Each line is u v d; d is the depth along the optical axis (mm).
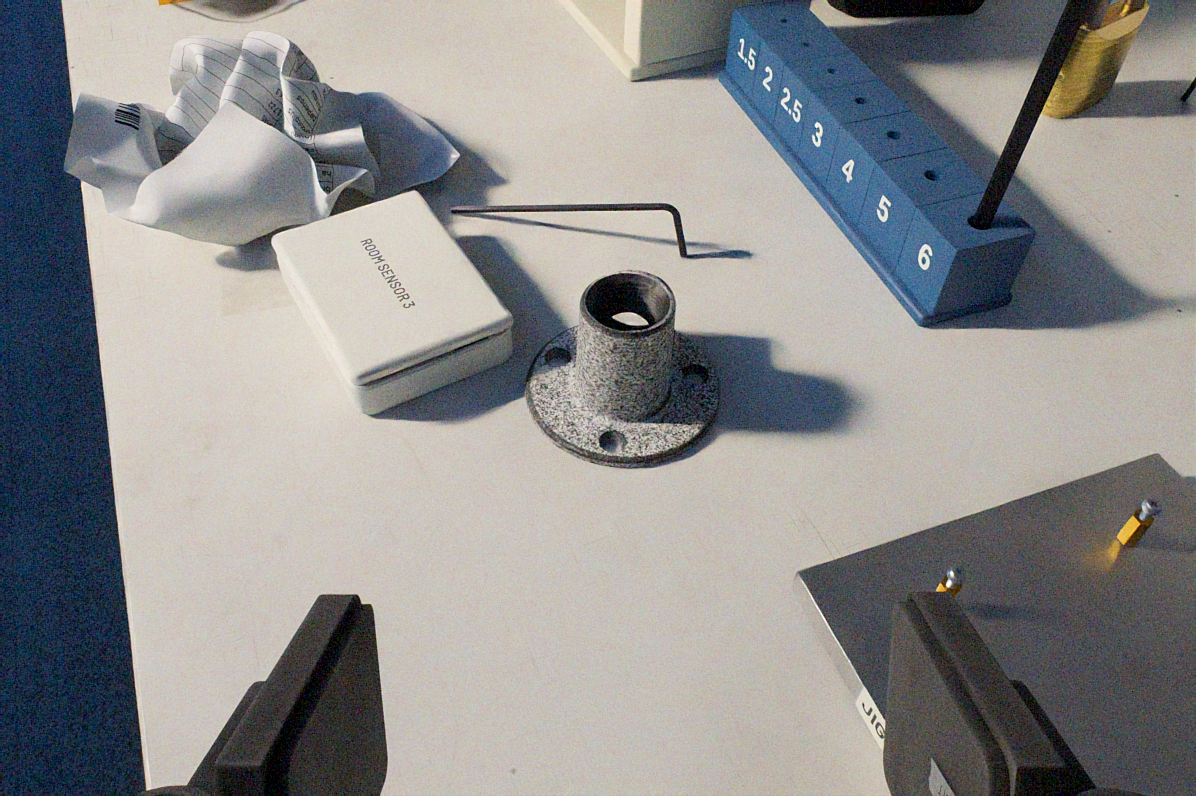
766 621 303
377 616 301
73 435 1489
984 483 340
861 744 277
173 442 346
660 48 502
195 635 296
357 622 132
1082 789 107
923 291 388
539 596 307
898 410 361
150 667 289
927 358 380
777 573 314
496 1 567
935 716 118
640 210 404
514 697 285
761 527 326
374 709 139
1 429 1494
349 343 346
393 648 294
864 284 408
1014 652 283
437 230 389
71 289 1706
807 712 283
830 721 281
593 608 305
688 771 271
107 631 1272
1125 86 516
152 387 363
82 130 397
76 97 492
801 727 280
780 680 290
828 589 296
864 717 279
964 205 380
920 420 358
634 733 278
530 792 267
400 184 446
